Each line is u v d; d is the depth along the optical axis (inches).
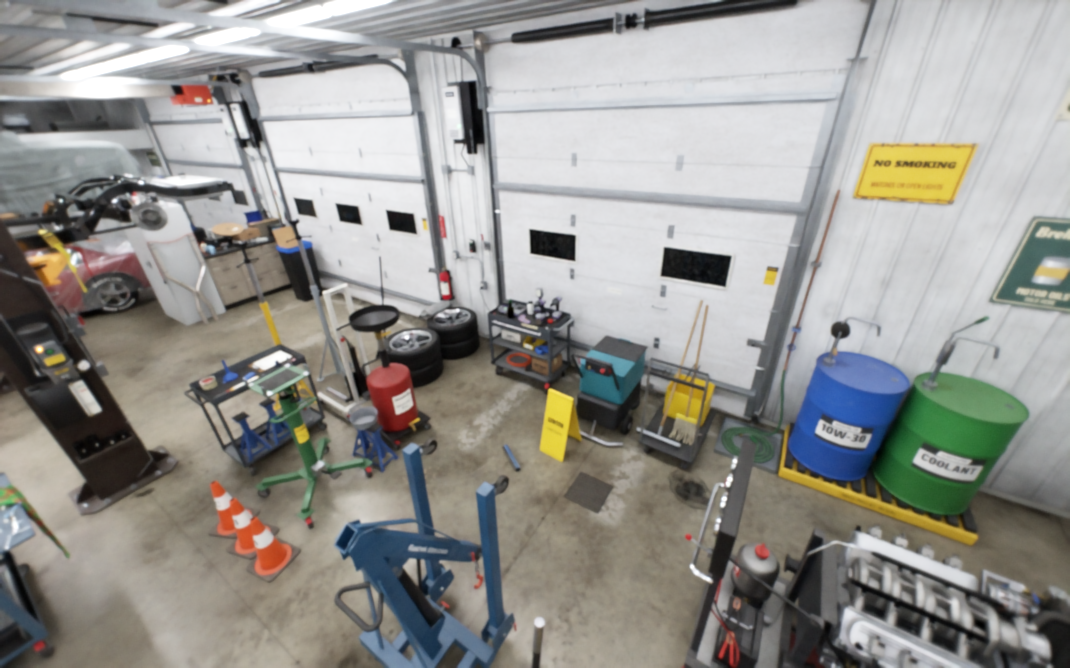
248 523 120.69
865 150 115.05
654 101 134.43
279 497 139.47
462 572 114.66
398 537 70.81
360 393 176.38
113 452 139.30
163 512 135.60
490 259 204.08
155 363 220.37
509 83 163.77
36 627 95.96
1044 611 67.06
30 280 114.92
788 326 143.84
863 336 132.99
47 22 131.40
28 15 122.50
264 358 156.98
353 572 115.66
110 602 110.52
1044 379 114.21
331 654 98.14
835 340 124.80
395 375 151.23
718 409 169.66
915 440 117.32
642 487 138.31
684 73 130.33
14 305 113.90
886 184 114.99
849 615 69.41
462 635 94.20
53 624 106.08
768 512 128.33
